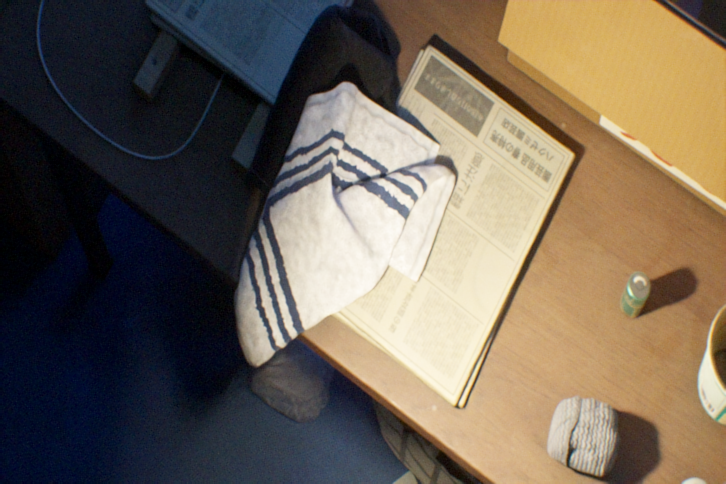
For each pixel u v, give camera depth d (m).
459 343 1.519
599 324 1.543
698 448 1.504
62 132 1.608
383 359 1.532
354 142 1.556
